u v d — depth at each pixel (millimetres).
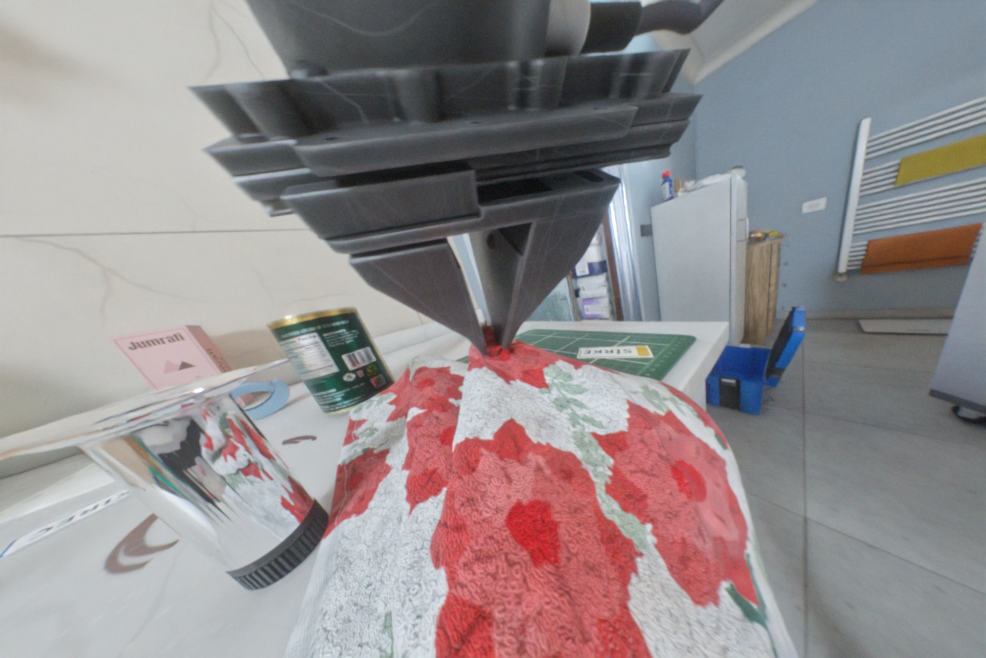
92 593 92
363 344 223
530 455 70
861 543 504
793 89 1343
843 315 1542
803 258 1574
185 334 282
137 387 306
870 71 1167
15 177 251
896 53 1107
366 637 57
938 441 671
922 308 1328
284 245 385
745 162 1588
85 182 276
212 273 339
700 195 1116
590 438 83
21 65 249
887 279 1372
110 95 282
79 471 218
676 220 1226
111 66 281
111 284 290
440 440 89
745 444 799
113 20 280
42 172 260
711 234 1146
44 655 74
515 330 89
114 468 60
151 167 303
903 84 1123
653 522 65
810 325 1560
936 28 1027
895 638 386
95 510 148
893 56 1114
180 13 309
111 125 284
